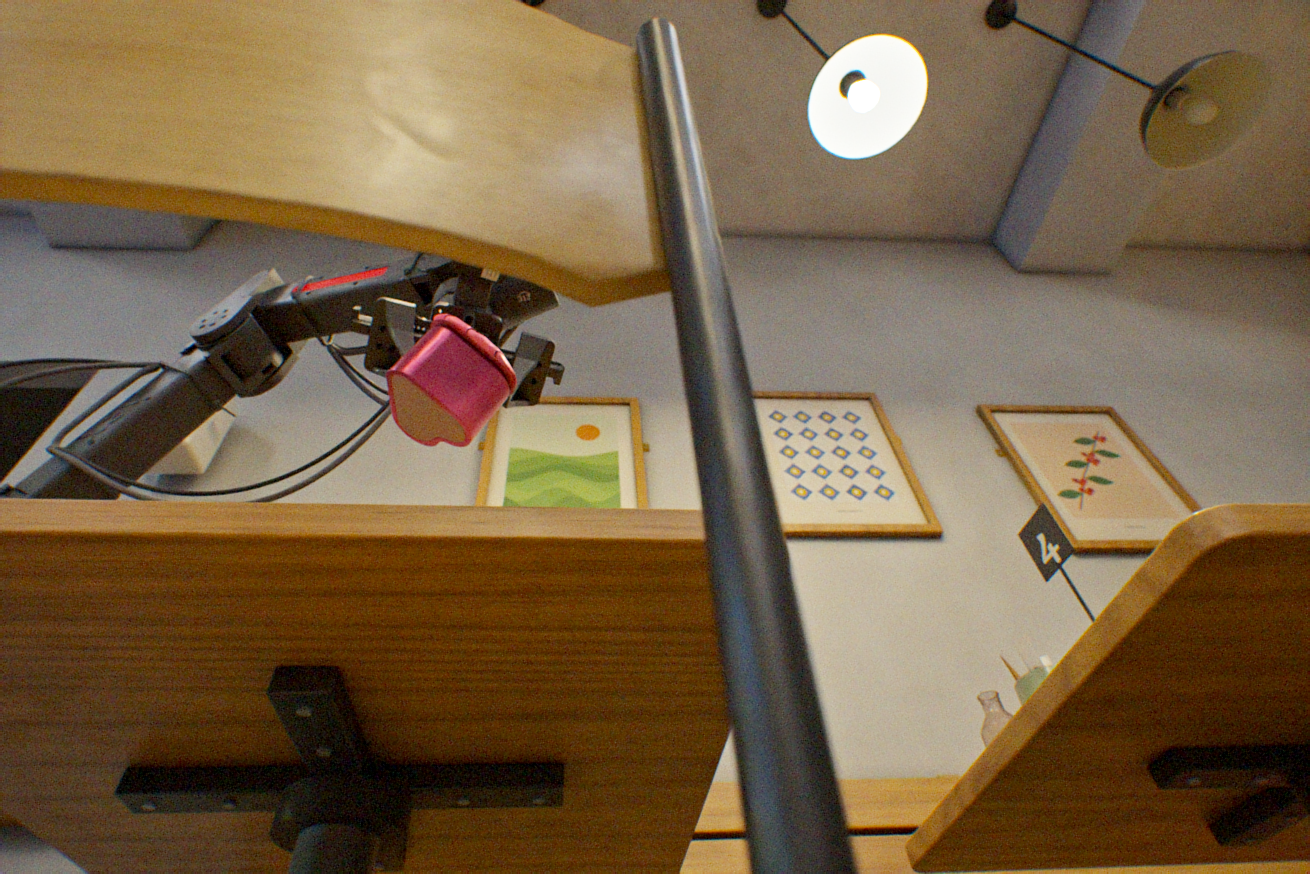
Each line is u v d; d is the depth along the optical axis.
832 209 2.861
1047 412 2.093
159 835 0.636
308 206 0.195
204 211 0.194
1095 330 2.487
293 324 0.758
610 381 2.123
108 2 0.244
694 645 0.462
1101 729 0.570
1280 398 2.232
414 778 0.551
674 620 0.442
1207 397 2.216
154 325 2.223
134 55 0.225
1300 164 2.815
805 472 1.851
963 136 2.686
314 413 1.946
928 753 1.314
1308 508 0.426
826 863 0.105
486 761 0.563
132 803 0.541
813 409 2.052
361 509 0.393
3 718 0.488
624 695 0.502
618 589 0.418
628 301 2.477
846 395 2.090
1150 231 2.984
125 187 0.189
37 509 0.377
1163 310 2.620
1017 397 2.166
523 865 0.727
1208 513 0.426
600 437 1.914
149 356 2.102
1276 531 0.411
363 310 0.729
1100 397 2.187
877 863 1.122
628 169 0.246
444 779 0.552
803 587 1.585
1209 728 0.577
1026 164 2.746
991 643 1.500
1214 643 0.487
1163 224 2.965
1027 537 0.722
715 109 2.584
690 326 0.189
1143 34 2.236
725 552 0.144
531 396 0.586
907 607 1.558
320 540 0.378
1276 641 0.489
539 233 0.212
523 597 0.419
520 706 0.506
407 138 0.223
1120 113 2.396
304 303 0.735
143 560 0.383
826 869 0.104
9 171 0.186
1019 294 2.657
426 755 0.552
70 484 0.616
